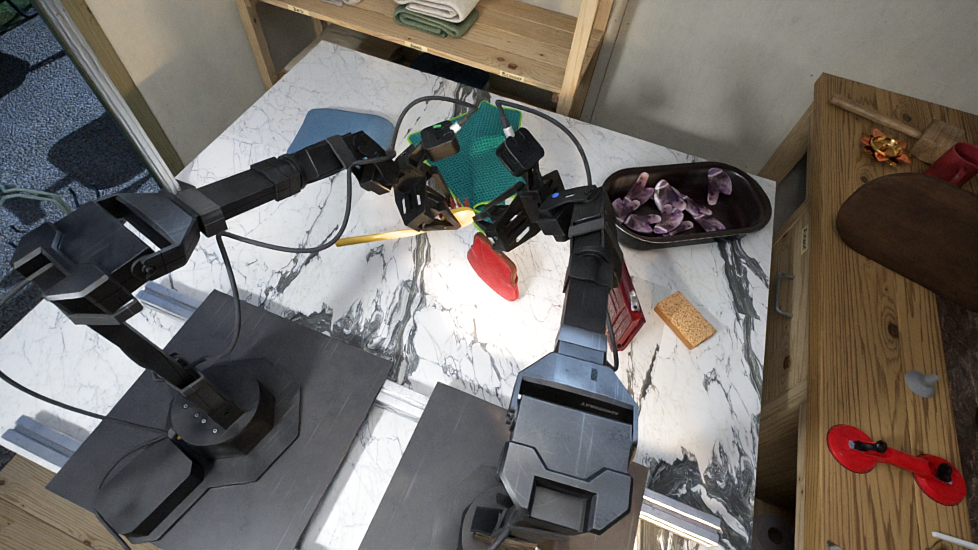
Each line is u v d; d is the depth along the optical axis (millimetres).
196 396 624
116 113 900
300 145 1147
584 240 538
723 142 1754
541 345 952
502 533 397
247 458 750
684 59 1583
